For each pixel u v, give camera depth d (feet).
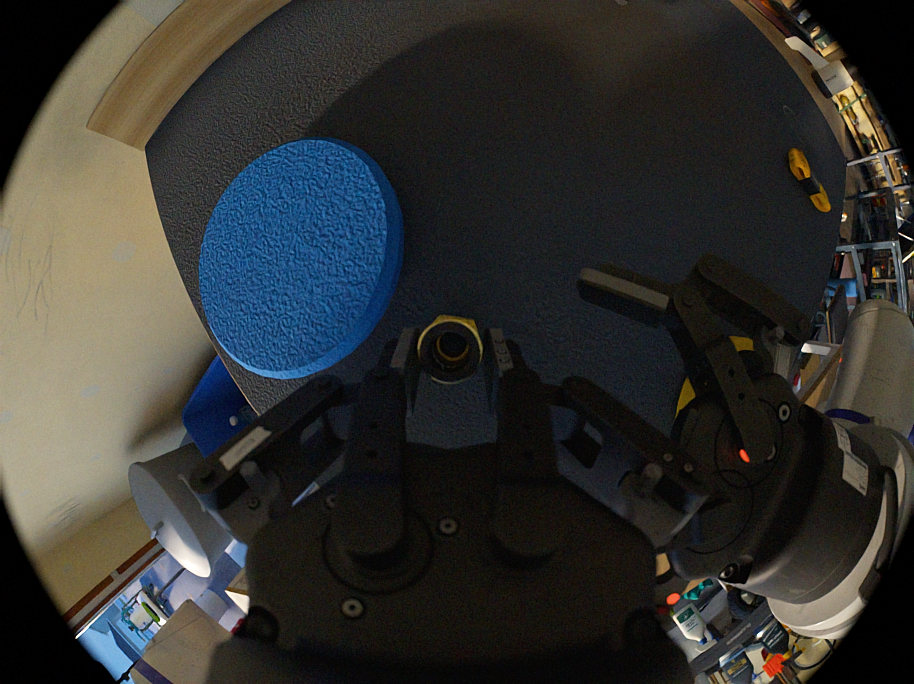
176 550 1.630
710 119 0.447
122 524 1.753
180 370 2.067
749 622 0.770
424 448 0.226
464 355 0.459
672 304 0.295
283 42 0.441
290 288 0.433
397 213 0.434
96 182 0.373
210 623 0.574
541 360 0.530
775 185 0.457
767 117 0.417
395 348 0.400
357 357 0.535
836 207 0.426
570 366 0.530
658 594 0.217
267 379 0.544
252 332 0.442
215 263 0.430
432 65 0.464
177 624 0.395
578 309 0.519
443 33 0.448
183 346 1.890
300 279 0.432
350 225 0.422
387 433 0.208
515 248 0.510
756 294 0.229
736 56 0.378
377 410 0.231
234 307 0.438
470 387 0.537
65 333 0.534
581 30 0.432
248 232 0.423
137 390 1.527
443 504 0.175
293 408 0.249
